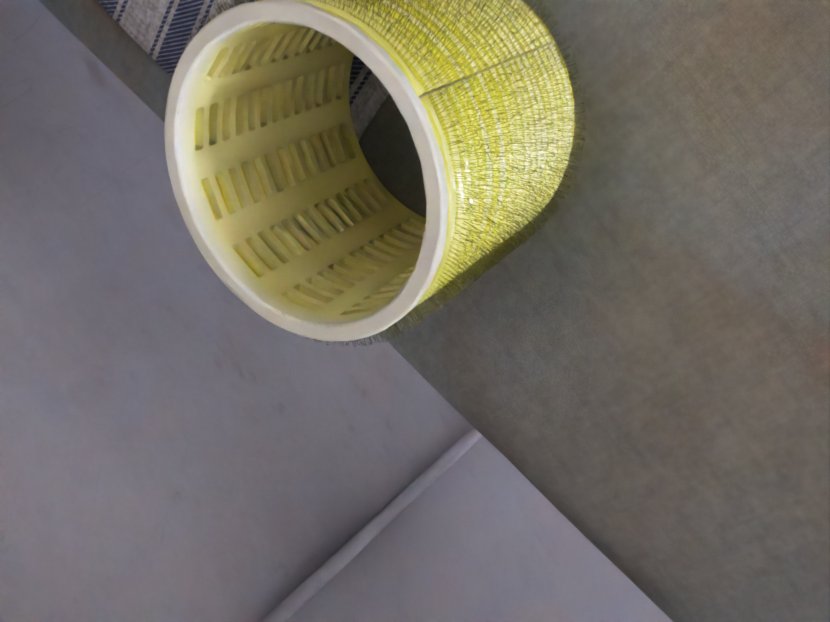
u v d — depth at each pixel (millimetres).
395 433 558
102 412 441
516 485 605
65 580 392
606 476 227
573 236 209
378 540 510
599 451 225
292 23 155
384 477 535
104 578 403
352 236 213
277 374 521
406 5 165
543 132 184
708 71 181
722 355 199
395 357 590
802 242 182
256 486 476
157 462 447
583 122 199
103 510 418
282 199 206
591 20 190
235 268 188
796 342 190
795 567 207
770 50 174
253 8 157
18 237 458
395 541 517
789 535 205
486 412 241
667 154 191
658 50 185
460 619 520
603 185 201
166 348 482
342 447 526
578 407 224
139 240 505
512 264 220
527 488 610
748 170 183
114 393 450
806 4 168
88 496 416
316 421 523
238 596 440
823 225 179
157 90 267
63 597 388
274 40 187
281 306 185
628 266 204
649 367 210
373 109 225
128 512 425
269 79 196
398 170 229
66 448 421
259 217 199
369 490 523
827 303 184
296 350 539
